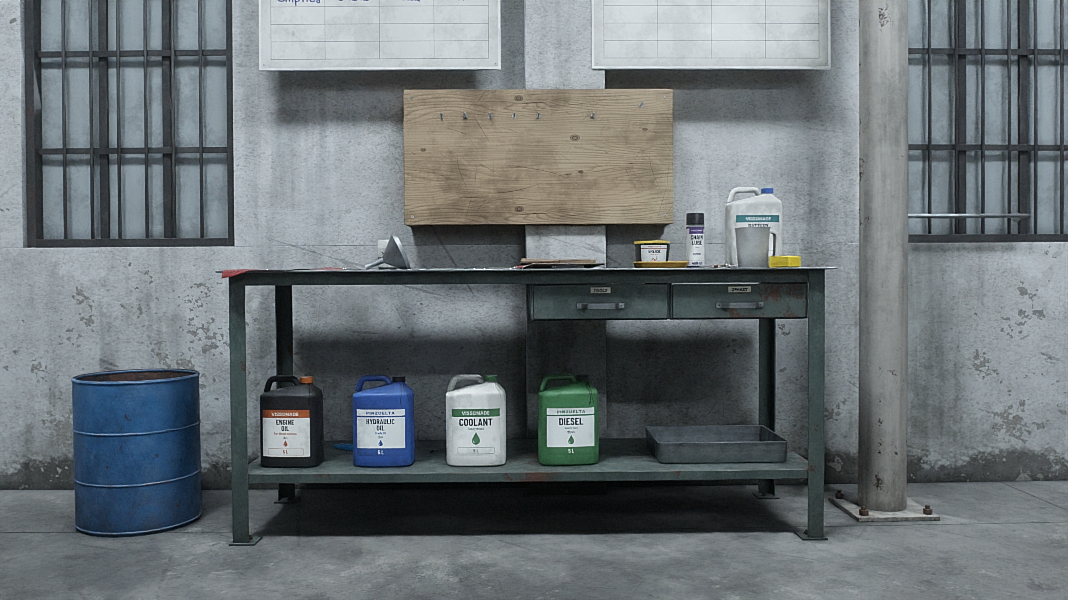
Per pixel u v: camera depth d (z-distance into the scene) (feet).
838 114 10.904
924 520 9.311
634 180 10.416
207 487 10.913
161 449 9.050
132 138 11.080
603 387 10.551
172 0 10.910
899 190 9.433
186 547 8.566
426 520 9.511
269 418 8.917
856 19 10.879
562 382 10.543
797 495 10.469
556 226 10.499
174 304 10.855
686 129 10.885
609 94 10.389
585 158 10.403
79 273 10.831
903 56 9.424
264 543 8.698
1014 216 10.704
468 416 8.922
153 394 8.986
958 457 11.024
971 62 11.192
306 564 8.057
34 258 10.819
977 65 11.194
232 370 8.607
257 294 10.865
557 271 8.641
